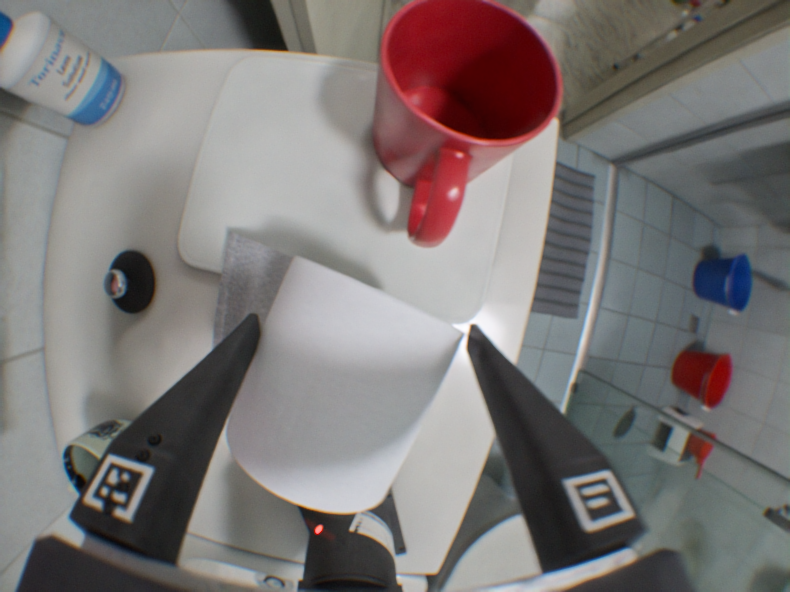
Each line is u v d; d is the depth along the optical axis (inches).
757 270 36.86
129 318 8.09
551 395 45.54
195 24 11.64
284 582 15.24
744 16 9.27
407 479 9.27
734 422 36.26
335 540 6.94
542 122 4.65
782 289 28.30
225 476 8.81
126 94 7.30
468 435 9.27
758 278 36.53
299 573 9.43
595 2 39.64
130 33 7.90
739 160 24.95
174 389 2.90
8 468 5.29
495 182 8.46
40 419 7.44
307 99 7.83
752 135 19.49
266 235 8.12
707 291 42.76
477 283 8.69
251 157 7.87
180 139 7.72
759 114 15.75
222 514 8.94
